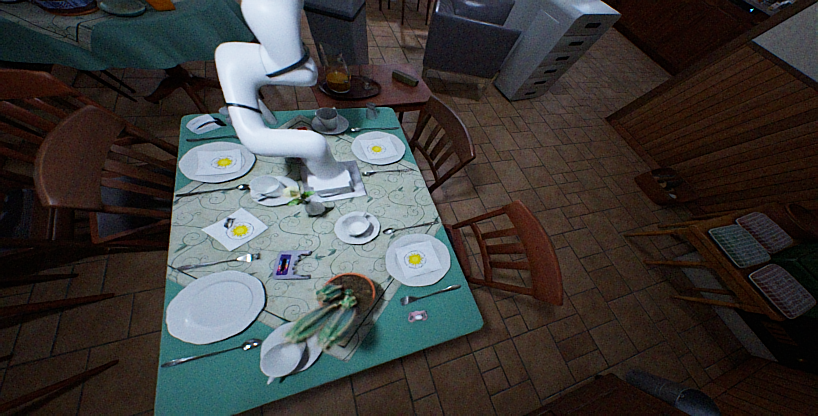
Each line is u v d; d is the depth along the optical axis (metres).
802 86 1.343
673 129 1.921
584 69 2.832
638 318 1.423
